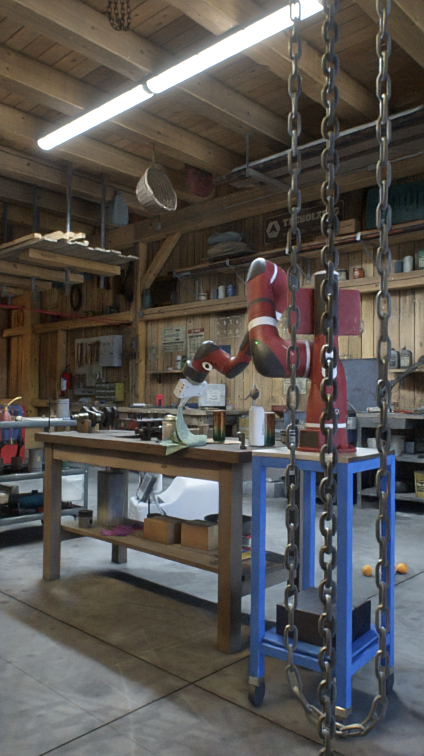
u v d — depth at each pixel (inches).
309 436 78.28
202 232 307.91
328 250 25.33
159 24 170.62
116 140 248.83
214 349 96.79
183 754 65.78
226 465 93.36
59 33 159.75
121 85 204.53
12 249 248.09
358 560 146.35
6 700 76.96
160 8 163.43
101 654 91.24
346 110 200.96
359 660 72.06
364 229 243.85
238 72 195.53
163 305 319.67
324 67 25.68
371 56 185.21
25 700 77.04
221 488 93.94
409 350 228.99
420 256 222.61
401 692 80.31
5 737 68.56
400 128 185.25
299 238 29.78
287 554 29.28
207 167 252.63
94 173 286.06
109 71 195.76
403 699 78.42
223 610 92.86
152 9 163.89
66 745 67.18
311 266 261.13
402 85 202.26
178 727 71.21
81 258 261.89
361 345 243.32
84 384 372.82
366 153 204.34
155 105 218.47
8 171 259.35
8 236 311.20
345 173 241.06
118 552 140.63
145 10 164.35
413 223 218.33
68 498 225.58
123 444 109.25
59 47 182.44
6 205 307.84
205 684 82.07
